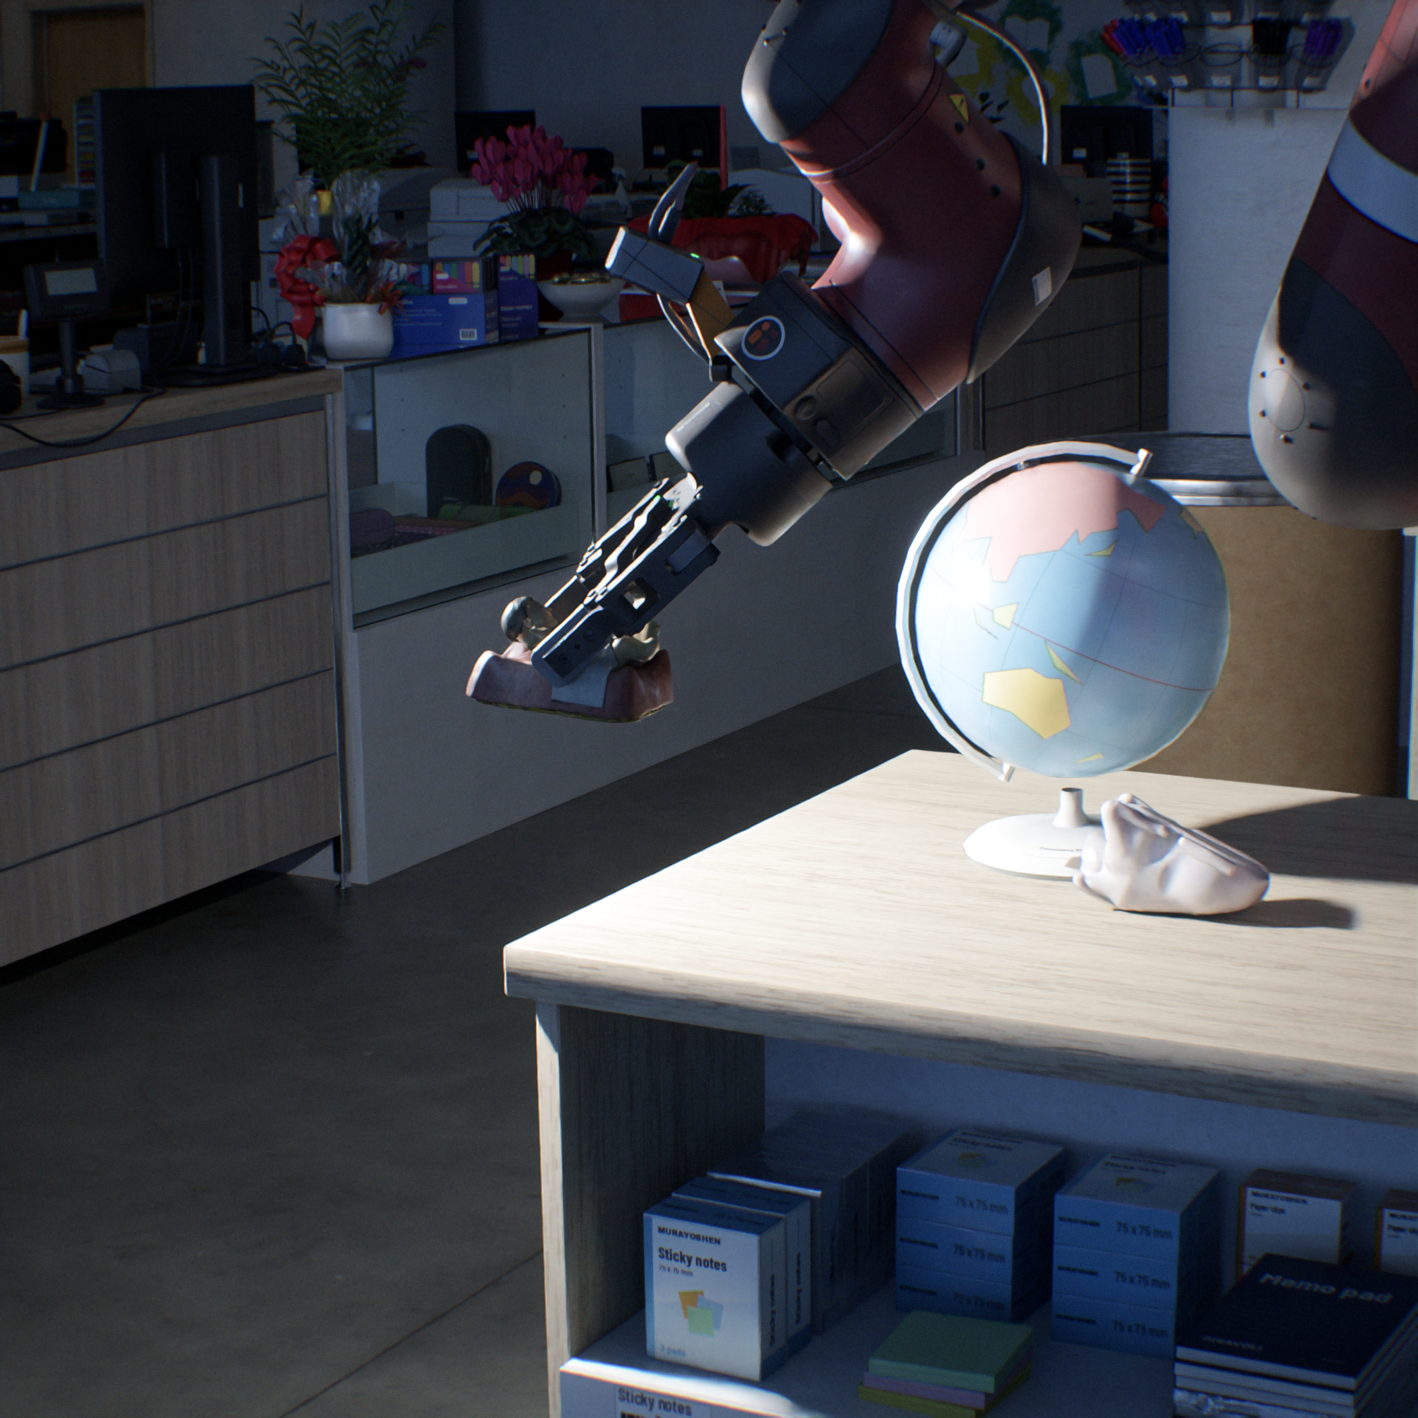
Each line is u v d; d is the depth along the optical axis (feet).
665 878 6.142
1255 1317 5.375
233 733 16.865
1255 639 13.259
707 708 21.721
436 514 20.510
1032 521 5.923
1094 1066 5.118
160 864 16.373
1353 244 4.498
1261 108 18.602
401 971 16.293
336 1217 12.724
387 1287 11.962
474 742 18.992
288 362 17.323
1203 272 19.901
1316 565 13.245
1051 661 5.866
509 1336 11.470
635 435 23.407
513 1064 14.715
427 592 18.730
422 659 18.384
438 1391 10.976
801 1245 5.828
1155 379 29.689
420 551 18.619
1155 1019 5.156
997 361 26.080
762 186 38.815
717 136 45.288
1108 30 19.202
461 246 34.319
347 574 17.724
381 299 17.937
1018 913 5.833
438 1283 11.999
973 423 25.921
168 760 16.360
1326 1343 5.245
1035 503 5.954
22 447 14.990
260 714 17.076
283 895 17.861
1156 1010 5.205
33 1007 15.710
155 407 15.910
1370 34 18.738
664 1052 6.094
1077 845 6.131
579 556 20.380
